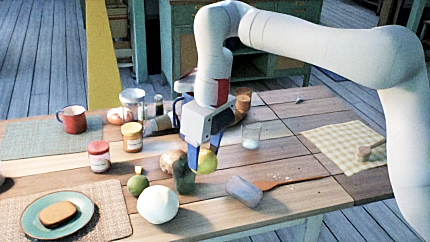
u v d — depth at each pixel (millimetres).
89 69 2416
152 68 3785
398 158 599
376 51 551
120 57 3671
